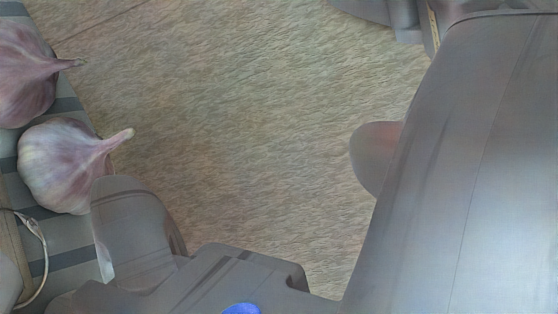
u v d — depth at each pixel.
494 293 0.124
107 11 0.756
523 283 0.123
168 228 0.191
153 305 0.168
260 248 0.699
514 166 0.132
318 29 0.644
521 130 0.136
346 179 0.647
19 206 0.558
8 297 0.474
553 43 0.149
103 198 0.206
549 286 0.122
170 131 0.735
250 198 0.698
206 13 0.698
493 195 0.131
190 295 0.168
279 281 0.165
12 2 0.589
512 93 0.143
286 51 0.661
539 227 0.126
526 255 0.125
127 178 0.215
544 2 0.166
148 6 0.730
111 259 0.183
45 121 0.586
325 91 0.647
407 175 0.140
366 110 0.630
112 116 0.770
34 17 0.806
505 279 0.124
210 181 0.718
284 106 0.669
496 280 0.125
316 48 0.647
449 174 0.136
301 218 0.673
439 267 0.128
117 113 0.766
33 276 0.555
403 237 0.134
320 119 0.652
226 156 0.706
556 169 0.130
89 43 0.773
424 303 0.127
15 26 0.539
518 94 0.142
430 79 0.154
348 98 0.637
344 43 0.633
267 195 0.688
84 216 0.592
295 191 0.673
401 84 0.613
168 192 0.745
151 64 0.737
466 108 0.143
